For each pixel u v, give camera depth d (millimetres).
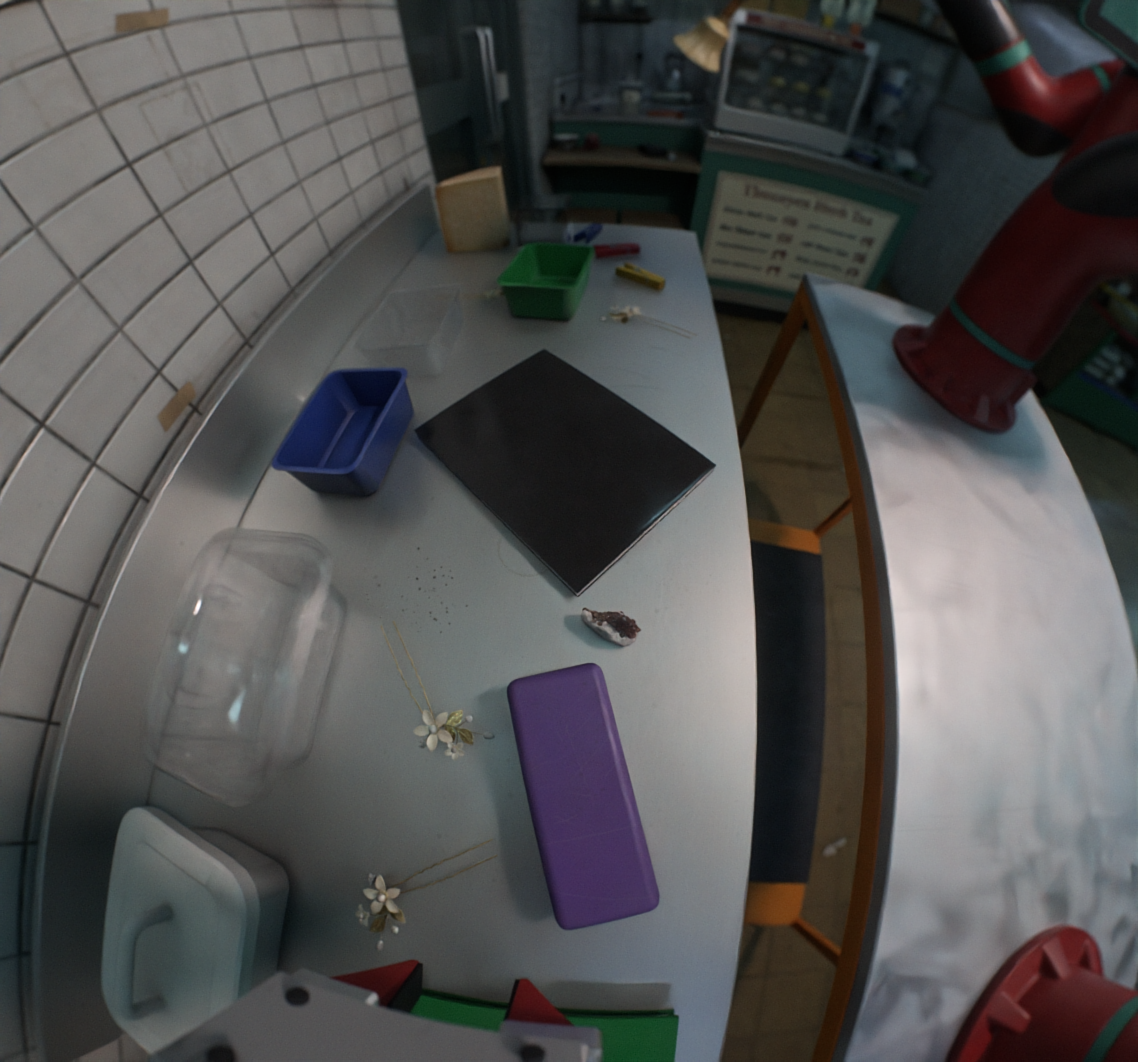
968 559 270
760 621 881
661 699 251
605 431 337
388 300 480
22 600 140
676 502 305
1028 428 347
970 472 312
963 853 173
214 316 268
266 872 177
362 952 177
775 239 1378
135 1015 77
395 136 429
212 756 230
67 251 122
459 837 215
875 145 1461
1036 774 186
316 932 181
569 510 303
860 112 1448
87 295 149
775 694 806
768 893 693
